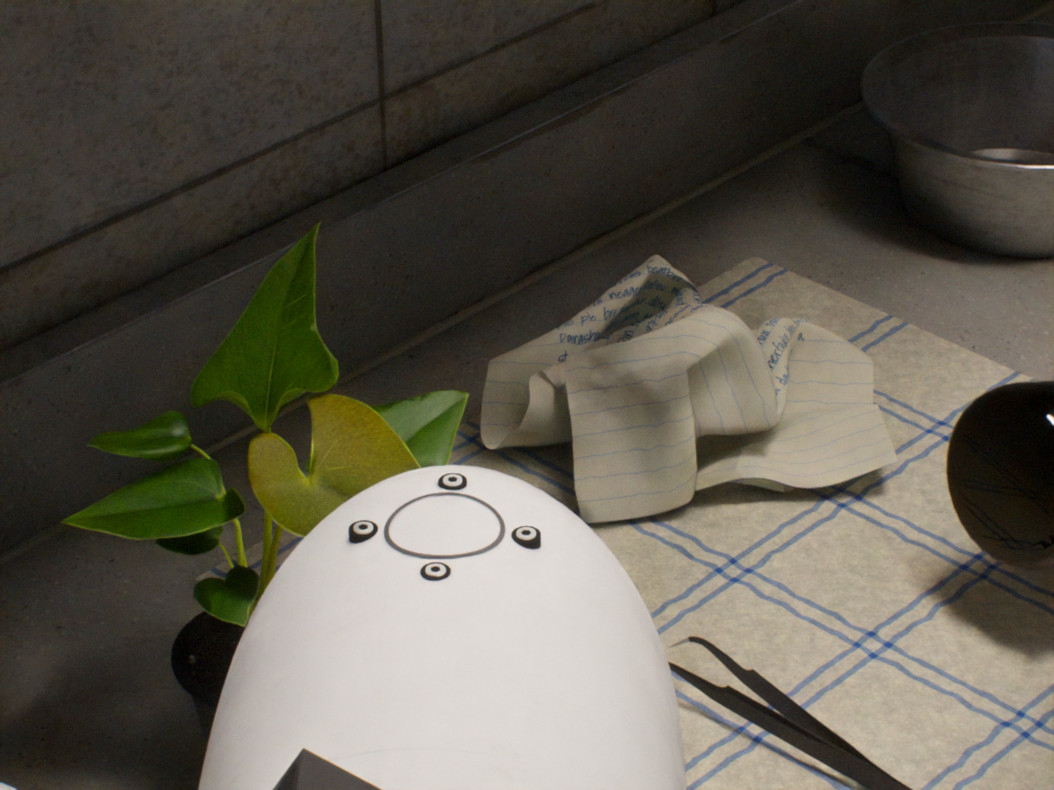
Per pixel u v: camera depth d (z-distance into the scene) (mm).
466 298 1127
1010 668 924
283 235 1043
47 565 986
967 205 1152
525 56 1128
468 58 1103
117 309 997
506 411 1037
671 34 1195
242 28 1006
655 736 434
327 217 1054
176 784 883
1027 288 1143
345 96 1059
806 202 1208
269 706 424
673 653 933
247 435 1056
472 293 1129
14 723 910
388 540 447
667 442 986
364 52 1058
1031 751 888
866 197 1212
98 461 1006
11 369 963
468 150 1100
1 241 959
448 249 1107
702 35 1188
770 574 971
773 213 1200
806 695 913
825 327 1113
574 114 1134
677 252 1172
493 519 452
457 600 432
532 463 1032
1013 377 1079
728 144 1222
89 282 997
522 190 1128
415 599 432
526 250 1144
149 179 1000
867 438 1019
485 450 1040
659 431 987
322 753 405
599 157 1157
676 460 988
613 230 1183
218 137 1018
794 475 1010
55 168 965
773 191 1217
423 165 1089
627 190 1180
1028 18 1365
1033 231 1152
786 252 1171
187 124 1004
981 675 921
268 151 1040
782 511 1004
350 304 1076
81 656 940
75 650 943
